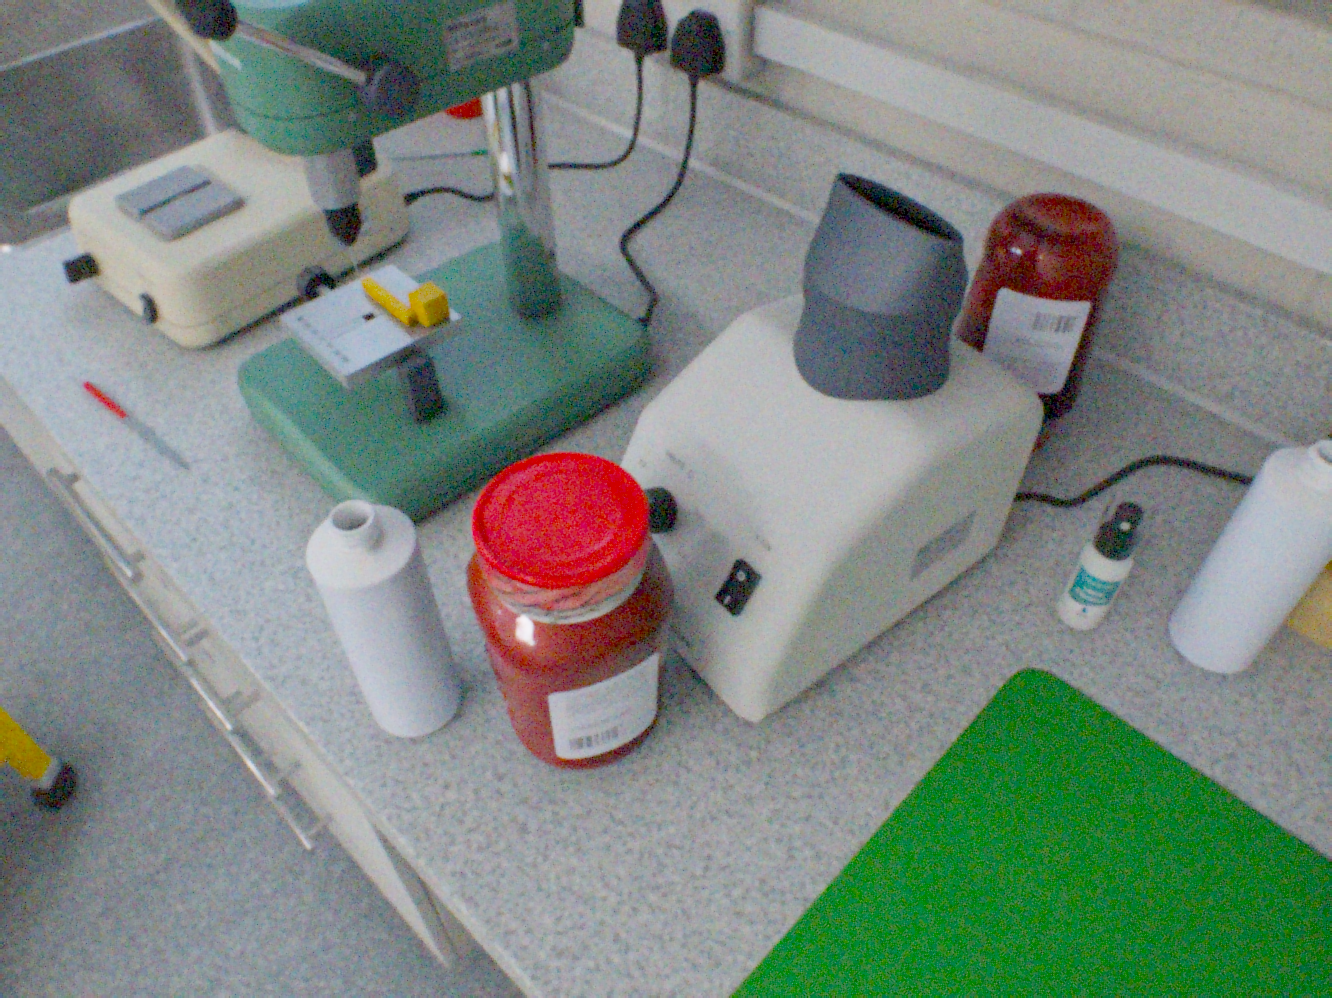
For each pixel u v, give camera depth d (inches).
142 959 51.55
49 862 55.20
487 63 22.04
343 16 19.19
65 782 57.32
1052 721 21.64
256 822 57.02
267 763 59.67
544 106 42.87
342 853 55.75
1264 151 24.85
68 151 50.90
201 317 30.08
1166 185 26.18
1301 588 20.13
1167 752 21.07
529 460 17.75
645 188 37.89
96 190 32.54
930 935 18.48
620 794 20.67
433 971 51.28
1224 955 18.10
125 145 52.88
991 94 28.37
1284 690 22.24
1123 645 23.16
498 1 21.36
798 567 18.77
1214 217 25.72
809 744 21.45
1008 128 28.58
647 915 18.91
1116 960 18.09
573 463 17.74
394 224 34.26
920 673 22.68
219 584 24.59
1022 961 18.12
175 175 32.43
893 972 18.02
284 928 52.79
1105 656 22.95
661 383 29.85
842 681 22.55
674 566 21.12
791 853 19.75
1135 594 24.21
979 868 19.37
